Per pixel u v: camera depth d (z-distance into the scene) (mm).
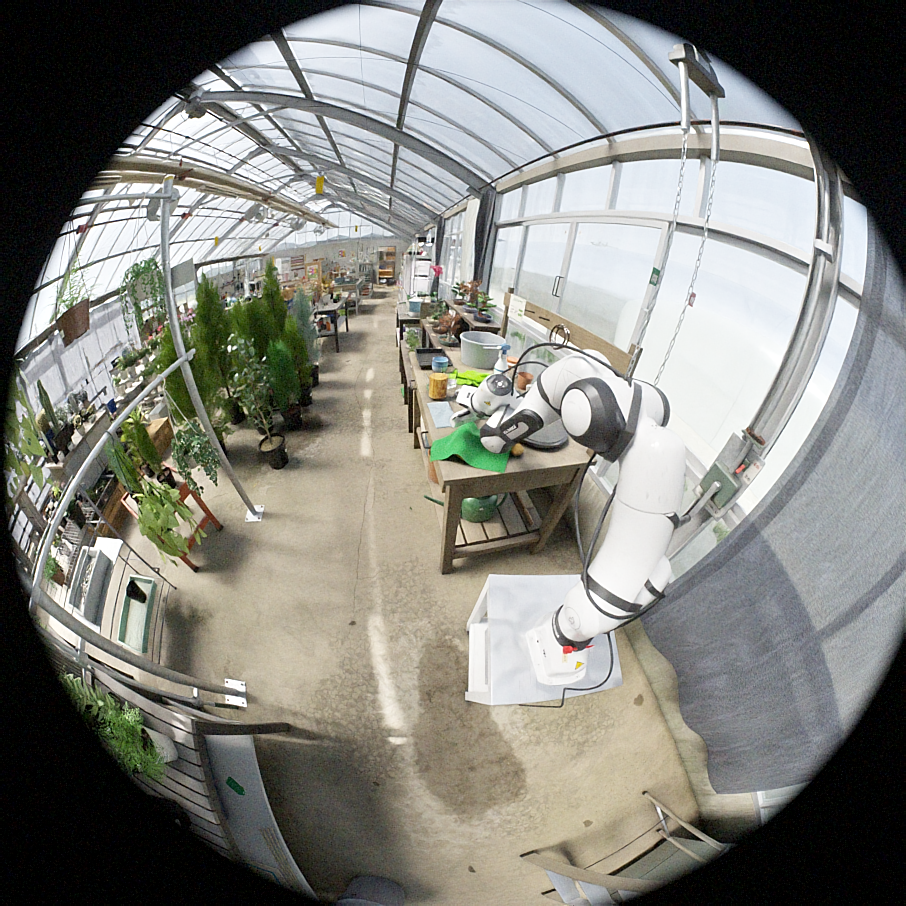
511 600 710
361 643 1060
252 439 2011
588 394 341
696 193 455
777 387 445
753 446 563
